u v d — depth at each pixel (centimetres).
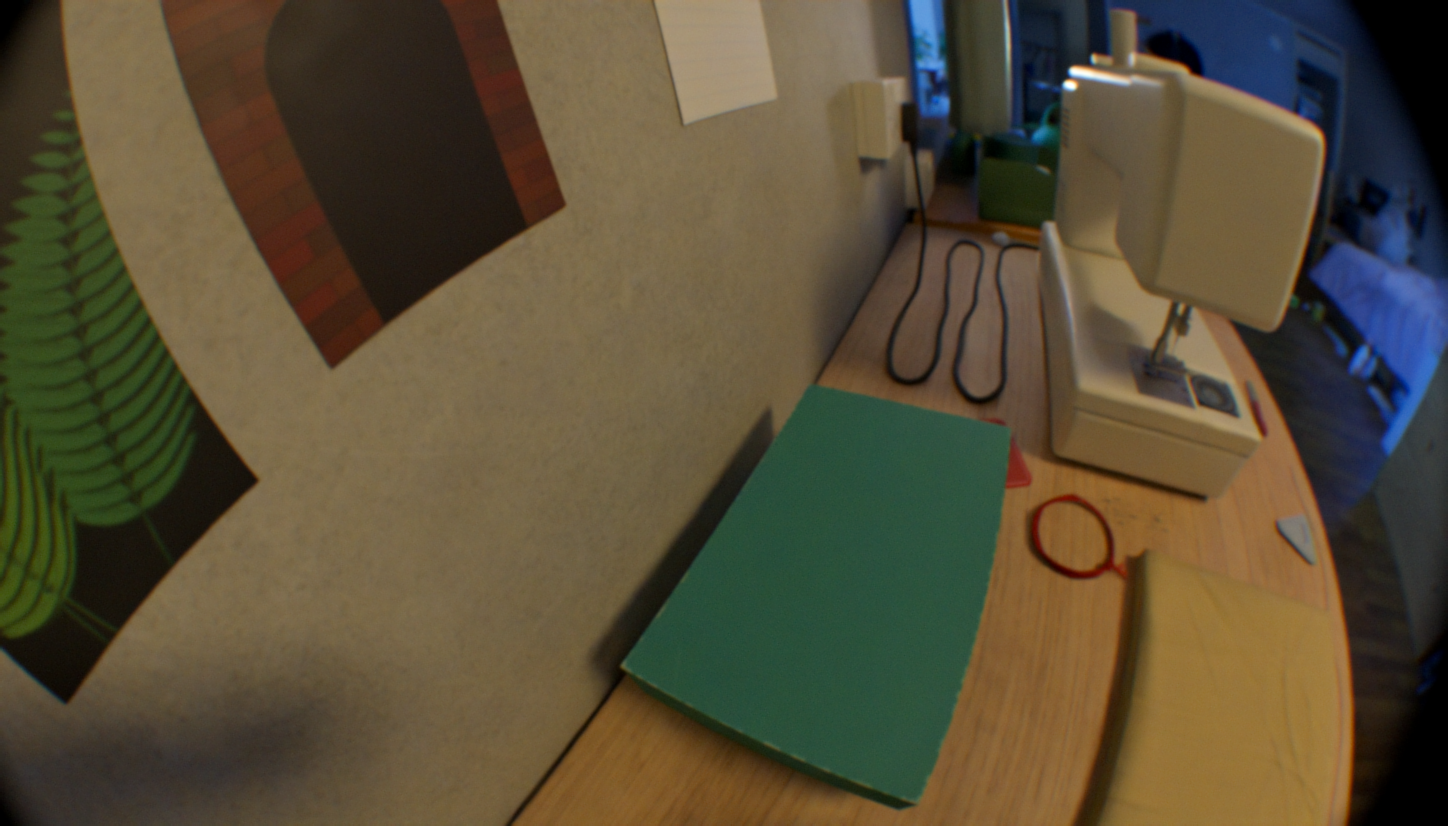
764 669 18.3
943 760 18.0
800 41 28.2
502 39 11.4
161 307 6.1
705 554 23.5
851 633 18.6
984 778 16.5
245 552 8.9
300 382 9.8
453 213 12.3
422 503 13.9
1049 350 36.3
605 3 14.1
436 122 10.8
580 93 14.9
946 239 63.3
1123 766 12.9
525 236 15.0
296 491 10.2
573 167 15.8
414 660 14.3
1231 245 13.2
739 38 21.8
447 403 14.1
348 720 11.9
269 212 7.8
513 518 17.5
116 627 5.2
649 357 22.5
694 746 21.8
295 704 10.2
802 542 22.8
